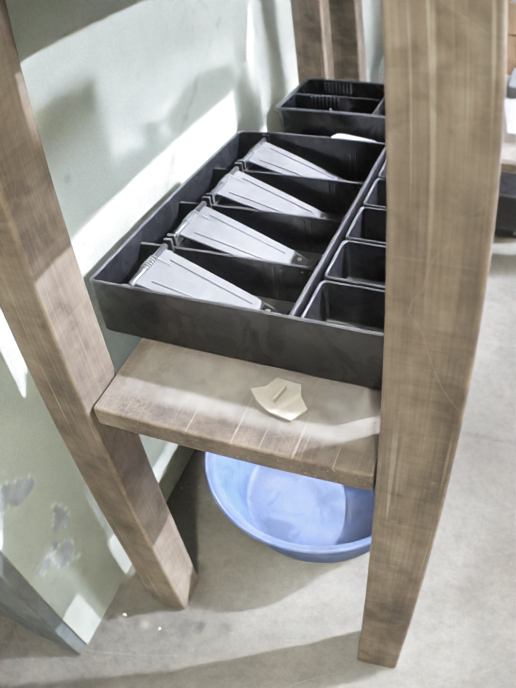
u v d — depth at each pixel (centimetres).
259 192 57.4
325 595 67.3
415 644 60.9
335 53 96.5
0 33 28.1
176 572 63.5
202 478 82.1
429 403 30.3
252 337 43.5
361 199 53.0
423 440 32.3
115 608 68.4
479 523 71.3
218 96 73.7
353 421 40.4
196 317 44.5
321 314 45.9
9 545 50.1
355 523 73.8
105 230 57.4
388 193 23.5
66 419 45.7
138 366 46.6
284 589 68.5
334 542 72.2
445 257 24.4
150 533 56.4
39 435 52.8
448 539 70.4
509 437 80.4
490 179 21.3
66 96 47.5
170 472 79.7
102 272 48.0
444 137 20.9
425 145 21.5
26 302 37.5
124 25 52.3
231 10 71.8
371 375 41.2
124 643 64.7
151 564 60.4
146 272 47.7
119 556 69.8
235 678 60.5
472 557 68.0
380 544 41.2
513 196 109.1
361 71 98.2
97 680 61.1
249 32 78.1
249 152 61.3
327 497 77.2
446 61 18.9
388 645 54.3
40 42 42.6
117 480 49.5
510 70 134.5
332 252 47.4
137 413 43.0
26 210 34.0
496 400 85.7
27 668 62.3
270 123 91.4
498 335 95.6
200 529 76.1
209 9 66.5
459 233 23.4
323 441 39.4
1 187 31.6
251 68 81.1
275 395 42.0
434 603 64.3
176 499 80.0
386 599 47.0
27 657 63.4
